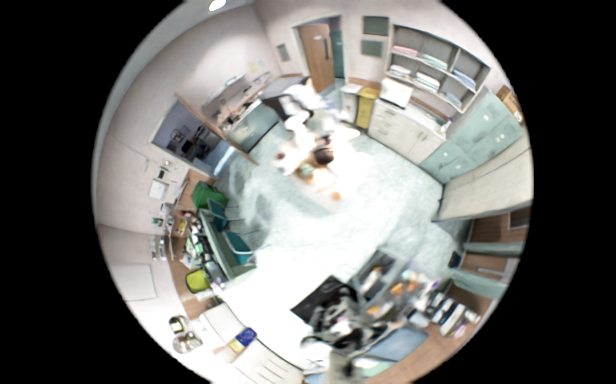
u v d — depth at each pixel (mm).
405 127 1197
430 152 1112
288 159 1277
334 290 1228
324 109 2602
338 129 778
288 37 1069
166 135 1693
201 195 1529
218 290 831
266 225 1847
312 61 1700
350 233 1523
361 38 688
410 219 1338
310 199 1846
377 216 1509
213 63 887
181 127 2094
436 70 425
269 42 1264
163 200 1219
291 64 1761
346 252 1432
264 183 2166
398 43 478
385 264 1094
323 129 2329
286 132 2557
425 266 963
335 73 3157
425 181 1447
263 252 1677
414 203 1399
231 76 1359
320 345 385
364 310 524
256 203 2049
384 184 1646
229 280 901
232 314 1118
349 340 391
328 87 2674
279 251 1637
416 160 1454
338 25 1422
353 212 1622
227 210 2173
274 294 1344
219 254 1091
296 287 1353
